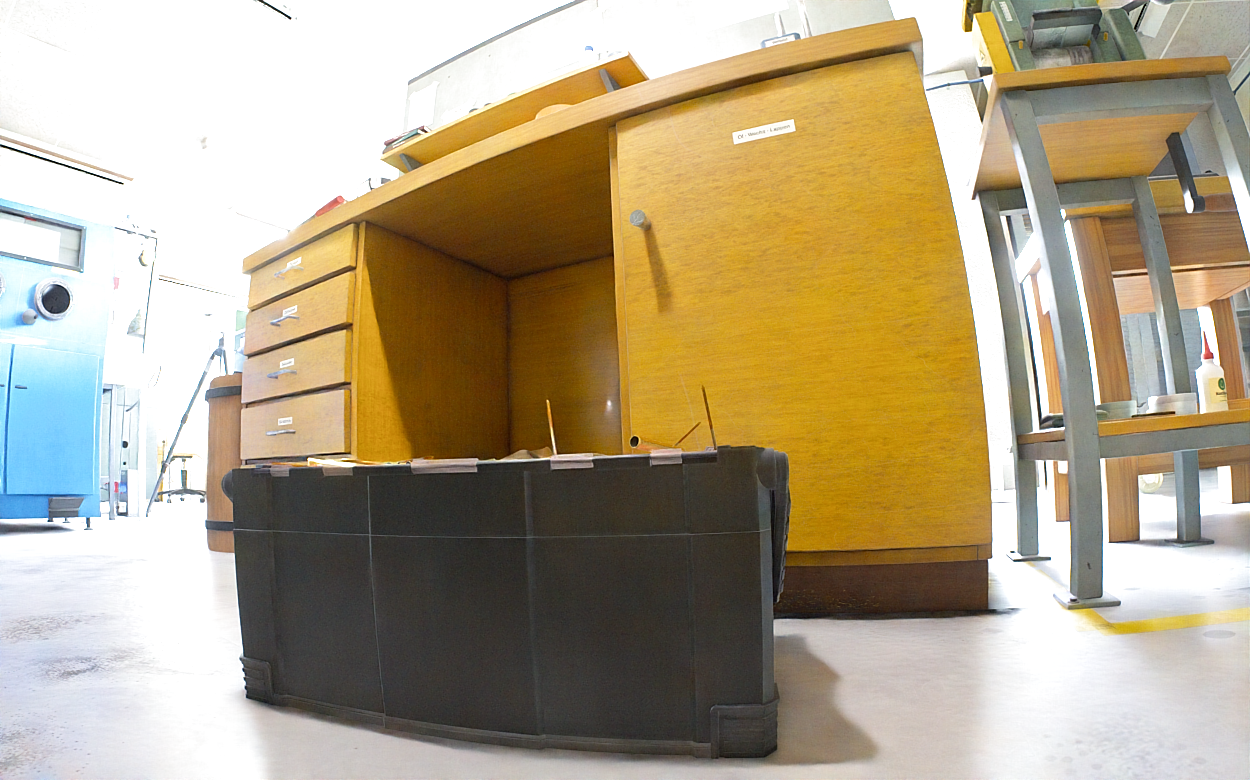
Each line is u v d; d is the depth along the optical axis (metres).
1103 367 0.990
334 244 1.281
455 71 2.057
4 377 1.633
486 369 1.651
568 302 1.669
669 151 0.892
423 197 1.185
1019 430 0.980
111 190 3.368
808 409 0.769
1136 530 0.932
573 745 0.421
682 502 0.425
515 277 1.761
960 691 0.448
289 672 0.481
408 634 0.455
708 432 0.832
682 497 0.426
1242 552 0.656
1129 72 0.592
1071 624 0.555
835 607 0.783
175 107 2.683
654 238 0.893
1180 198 0.892
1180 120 0.663
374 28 2.448
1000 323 1.022
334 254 1.277
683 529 0.423
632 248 0.910
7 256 1.645
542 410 1.682
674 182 0.884
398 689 0.452
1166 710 0.308
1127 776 0.250
